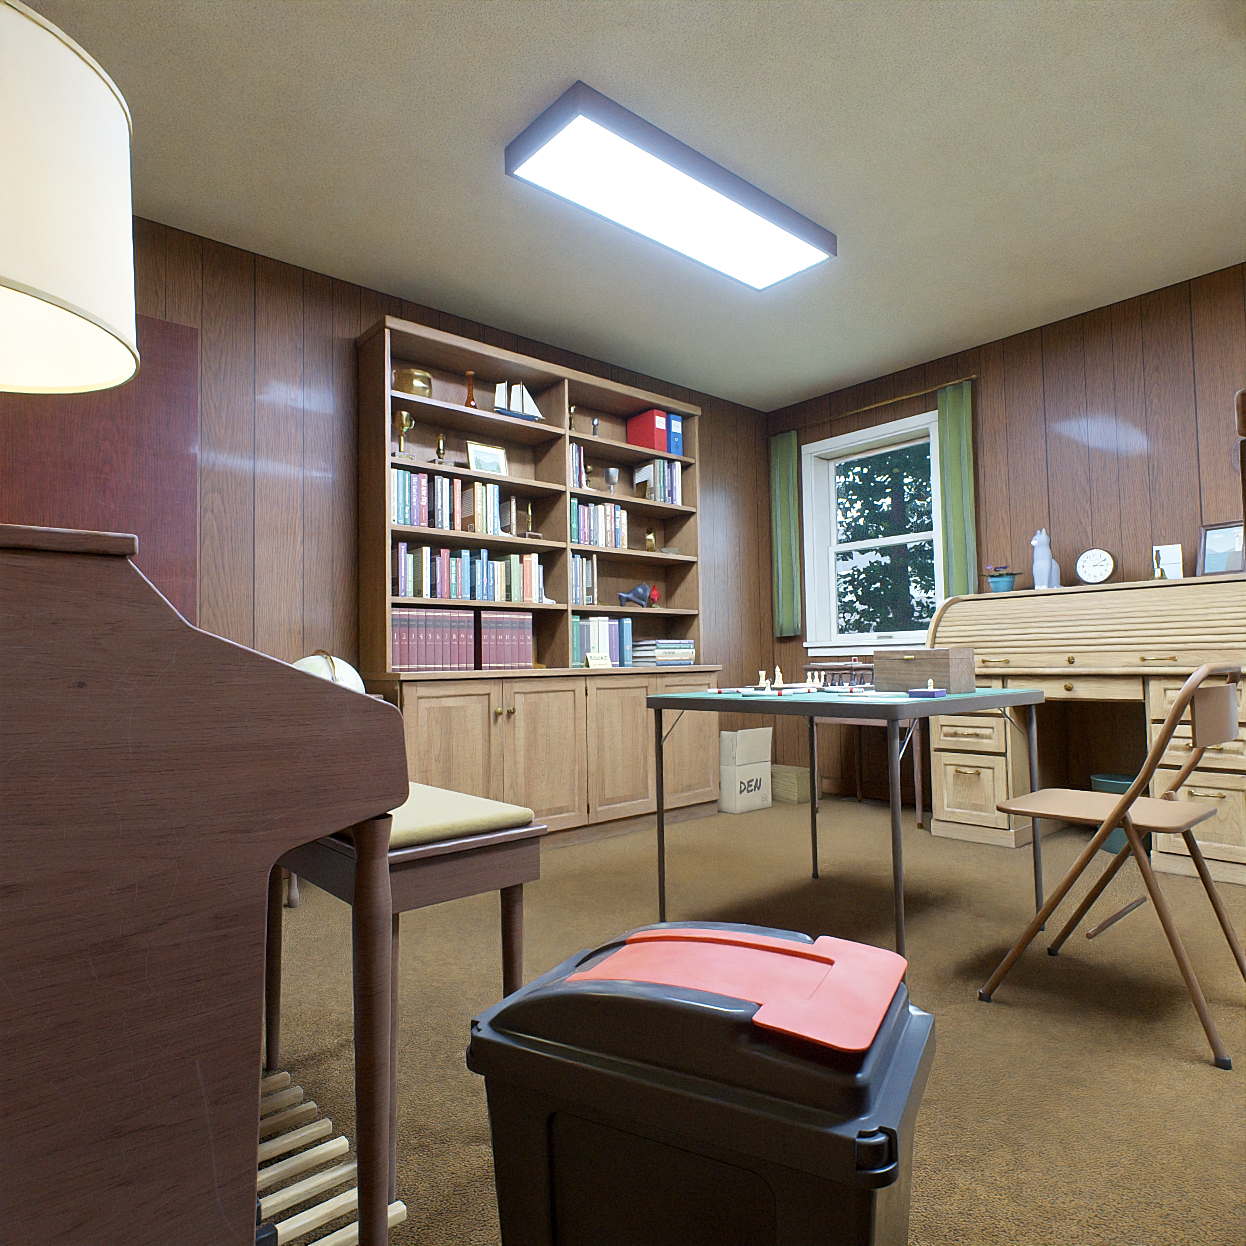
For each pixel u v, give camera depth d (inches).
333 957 86.38
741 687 191.20
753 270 122.41
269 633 119.27
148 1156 30.80
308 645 123.04
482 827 50.72
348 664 115.45
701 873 117.85
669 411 165.94
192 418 108.43
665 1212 28.08
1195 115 93.43
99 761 30.33
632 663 164.57
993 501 158.78
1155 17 78.91
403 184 104.03
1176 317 135.69
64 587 29.85
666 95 88.55
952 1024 68.03
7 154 28.09
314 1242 40.17
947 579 163.75
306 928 96.17
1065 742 146.32
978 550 160.91
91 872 30.00
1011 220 115.27
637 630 168.90
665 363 168.11
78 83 30.75
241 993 33.28
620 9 76.78
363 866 37.76
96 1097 29.78
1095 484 144.79
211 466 114.99
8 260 27.87
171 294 112.54
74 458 99.25
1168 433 136.30
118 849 30.61
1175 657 113.29
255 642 117.88
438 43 80.57
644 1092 27.08
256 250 119.77
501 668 134.68
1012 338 156.48
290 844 34.87
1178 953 62.32
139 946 30.92
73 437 99.28
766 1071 25.93
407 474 124.98
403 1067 62.41
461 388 142.94
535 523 152.29
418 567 127.50
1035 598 136.16
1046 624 128.65
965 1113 54.75
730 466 192.29
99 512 100.75
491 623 133.80
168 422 106.45
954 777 137.03
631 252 122.34
